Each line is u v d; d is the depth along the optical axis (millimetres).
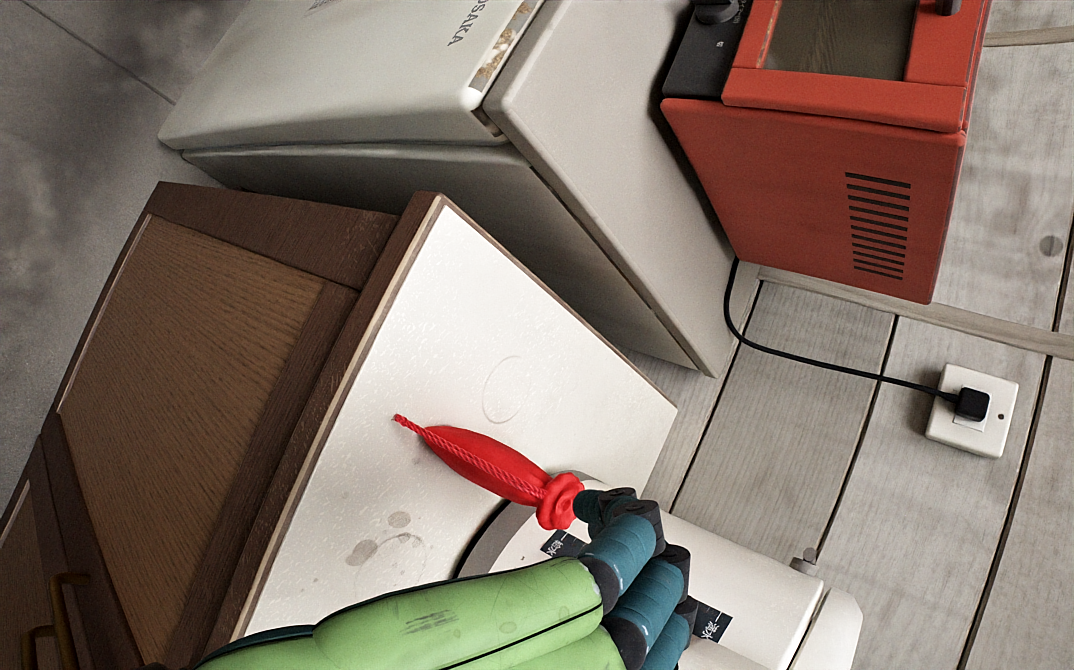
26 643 382
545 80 292
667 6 365
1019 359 474
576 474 465
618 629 123
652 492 654
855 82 269
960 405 460
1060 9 567
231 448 368
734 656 269
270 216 453
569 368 458
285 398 340
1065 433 430
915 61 252
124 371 558
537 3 307
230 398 393
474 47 308
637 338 636
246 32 683
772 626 295
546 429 455
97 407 579
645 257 425
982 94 585
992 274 517
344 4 480
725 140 357
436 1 366
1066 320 460
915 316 552
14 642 496
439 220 315
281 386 348
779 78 298
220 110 566
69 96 673
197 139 643
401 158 418
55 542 509
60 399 680
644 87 367
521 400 419
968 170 568
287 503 286
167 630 341
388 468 334
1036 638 390
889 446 526
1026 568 410
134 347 563
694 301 521
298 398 333
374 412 315
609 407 529
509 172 358
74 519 496
